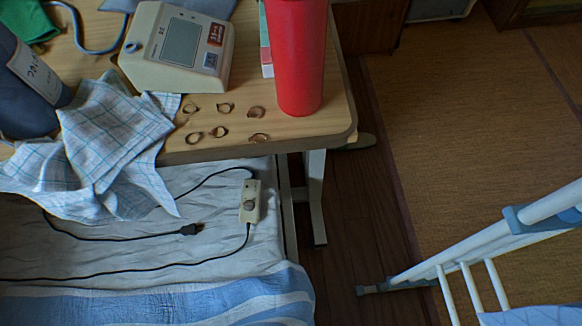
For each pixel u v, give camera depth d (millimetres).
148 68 416
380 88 1427
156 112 447
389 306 1022
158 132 423
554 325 298
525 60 1476
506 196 1179
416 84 1432
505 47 1517
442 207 1167
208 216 767
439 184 1209
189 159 422
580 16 1500
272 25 317
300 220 1160
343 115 440
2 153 429
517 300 1020
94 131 404
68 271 717
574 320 272
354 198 1193
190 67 426
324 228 1051
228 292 647
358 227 1142
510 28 1517
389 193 1198
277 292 648
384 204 1179
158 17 443
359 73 1469
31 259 731
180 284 689
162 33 433
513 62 1473
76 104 446
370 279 1061
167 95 457
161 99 457
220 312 646
